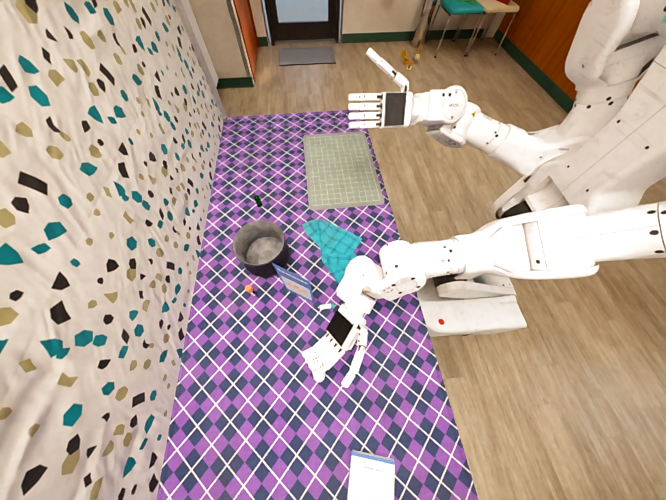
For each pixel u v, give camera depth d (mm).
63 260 342
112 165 443
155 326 517
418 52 3101
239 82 2627
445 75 2819
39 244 314
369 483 477
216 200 850
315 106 2498
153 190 552
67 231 351
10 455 267
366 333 469
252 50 2780
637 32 389
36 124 324
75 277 356
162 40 647
